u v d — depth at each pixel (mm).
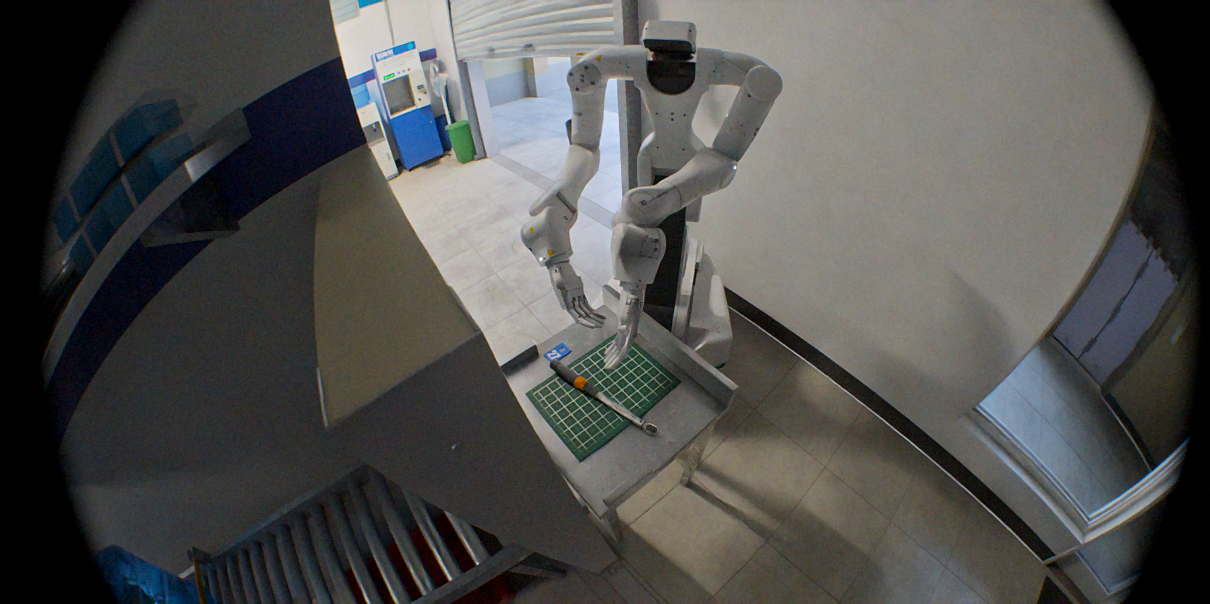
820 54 807
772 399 1452
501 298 1964
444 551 556
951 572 751
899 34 570
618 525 864
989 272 696
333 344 145
